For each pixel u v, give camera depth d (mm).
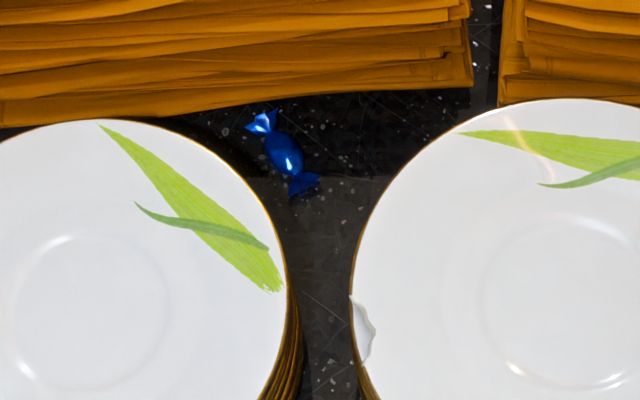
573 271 519
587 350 507
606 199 525
